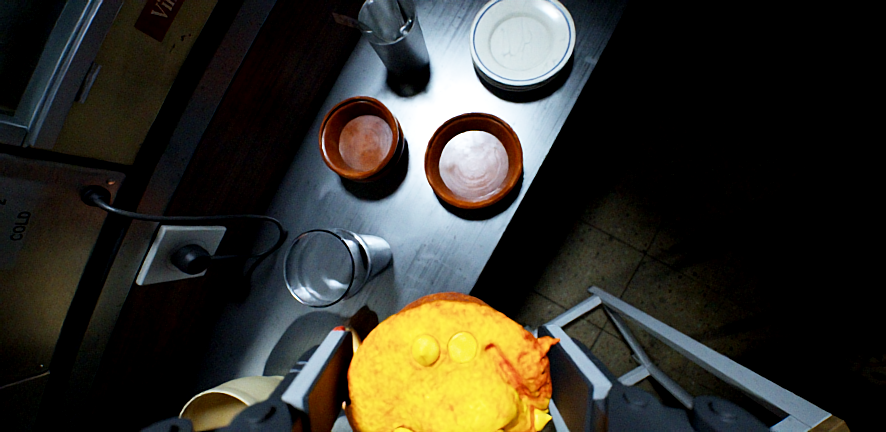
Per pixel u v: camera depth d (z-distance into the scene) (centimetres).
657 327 70.4
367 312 41.8
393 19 38.6
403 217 41.8
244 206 40.8
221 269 42.6
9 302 21.2
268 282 44.4
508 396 8.1
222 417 39.1
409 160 42.2
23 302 22.2
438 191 37.4
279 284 44.1
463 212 40.6
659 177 120.0
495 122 37.5
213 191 35.0
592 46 39.4
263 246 44.8
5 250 19.7
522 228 127.0
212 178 34.0
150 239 30.4
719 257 114.7
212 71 28.0
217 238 38.0
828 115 110.9
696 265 115.9
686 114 119.7
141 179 27.4
